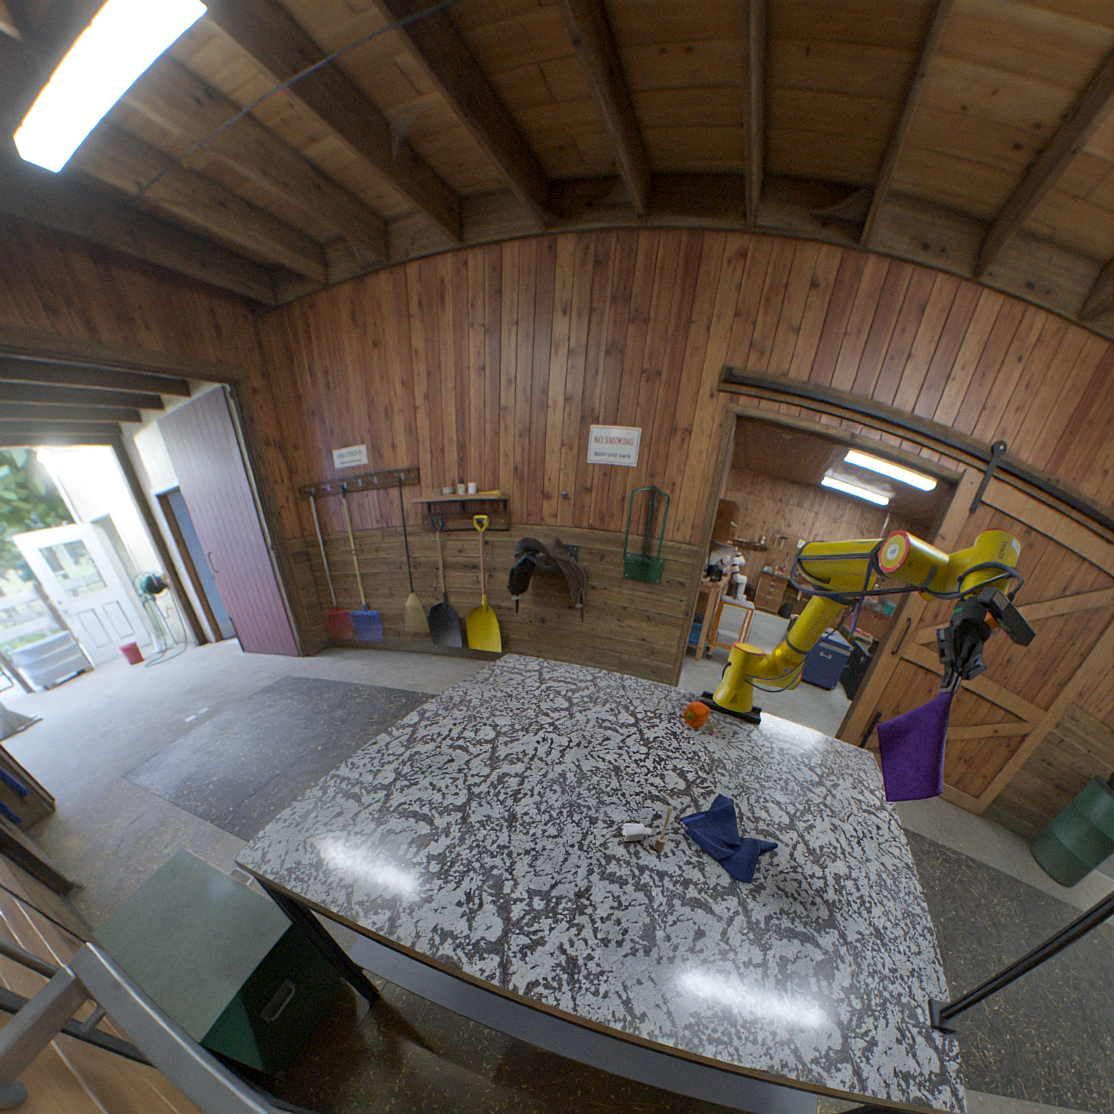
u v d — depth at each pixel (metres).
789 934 0.696
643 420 1.620
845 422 1.342
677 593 2.457
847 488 4.572
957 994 1.543
